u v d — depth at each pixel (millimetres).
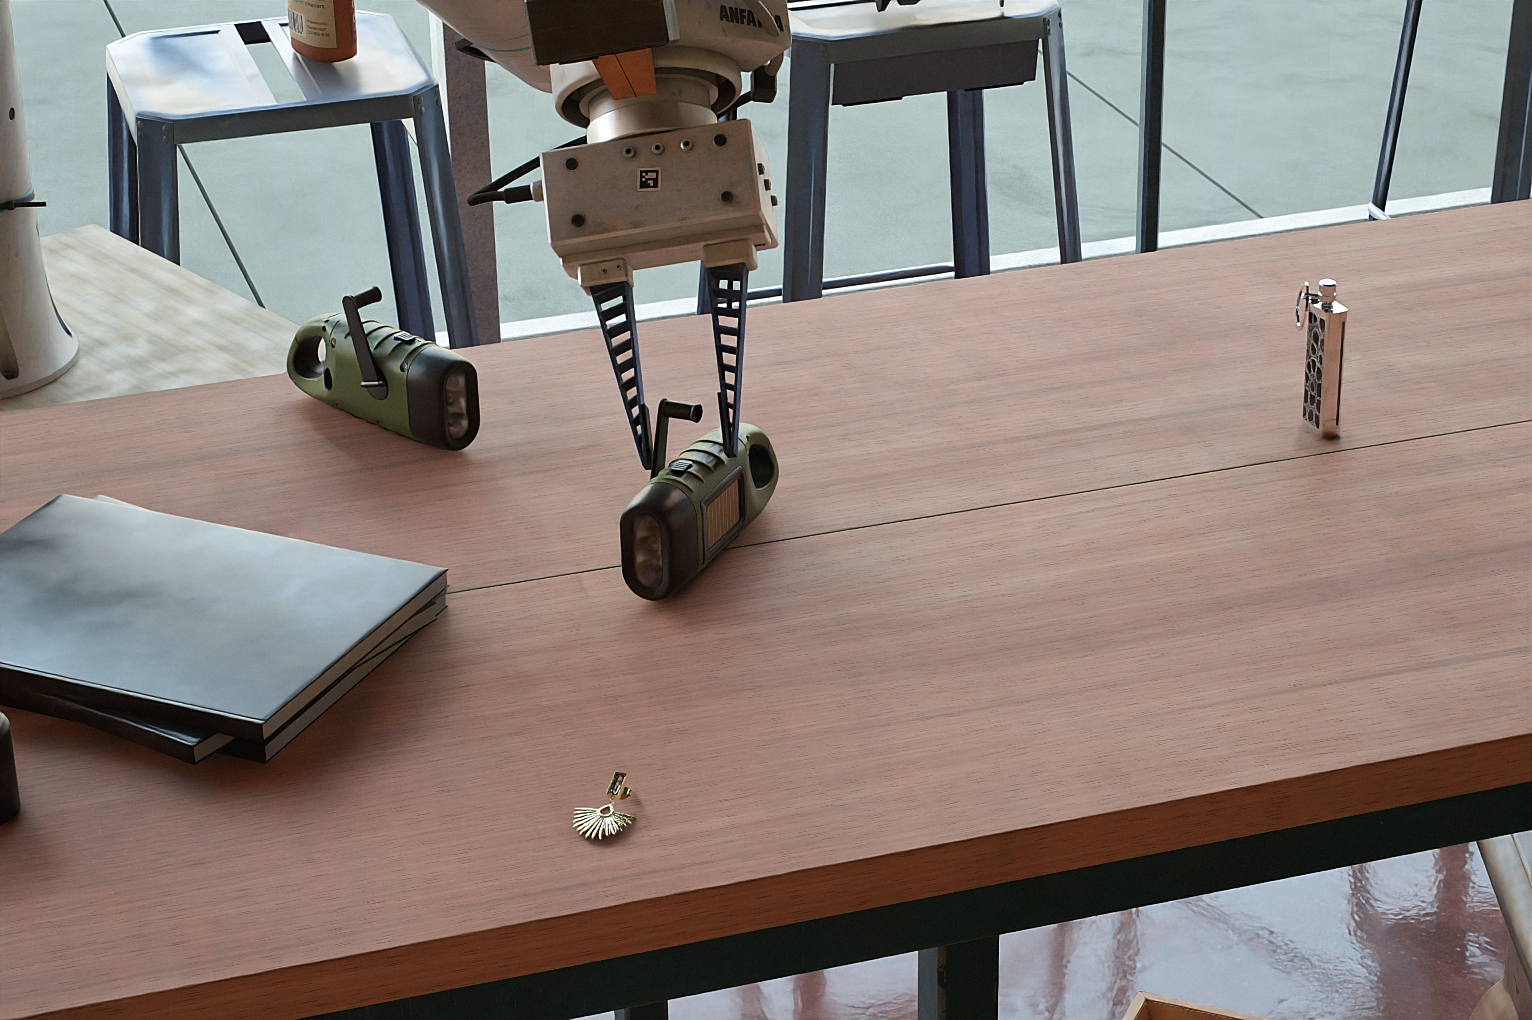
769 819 1460
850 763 1503
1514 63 3845
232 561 1639
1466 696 1548
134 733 1512
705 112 1698
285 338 2267
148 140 3325
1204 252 2069
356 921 1391
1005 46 3566
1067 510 1737
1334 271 2035
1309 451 1798
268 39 3619
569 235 1677
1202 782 1481
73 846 1451
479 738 1530
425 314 3808
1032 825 1451
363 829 1459
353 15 3448
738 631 1621
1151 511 1734
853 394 1880
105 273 2383
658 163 1678
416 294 3796
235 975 1356
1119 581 1662
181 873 1429
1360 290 2007
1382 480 1763
